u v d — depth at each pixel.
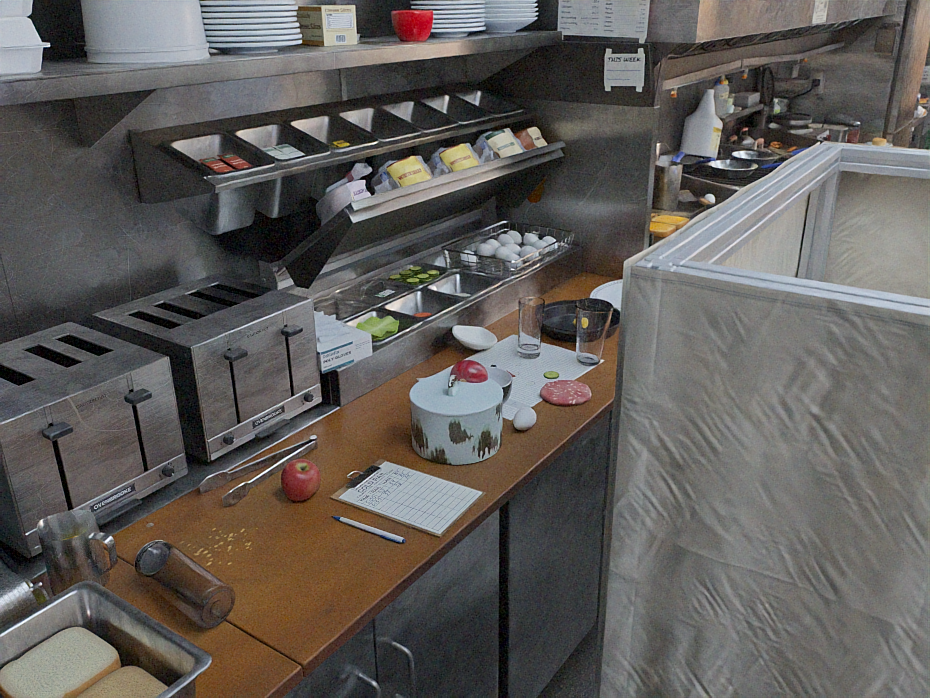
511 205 2.609
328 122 2.006
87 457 1.321
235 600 1.211
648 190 2.388
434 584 1.391
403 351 1.916
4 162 1.478
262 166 1.675
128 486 1.395
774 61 3.602
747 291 0.774
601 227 2.516
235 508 1.428
